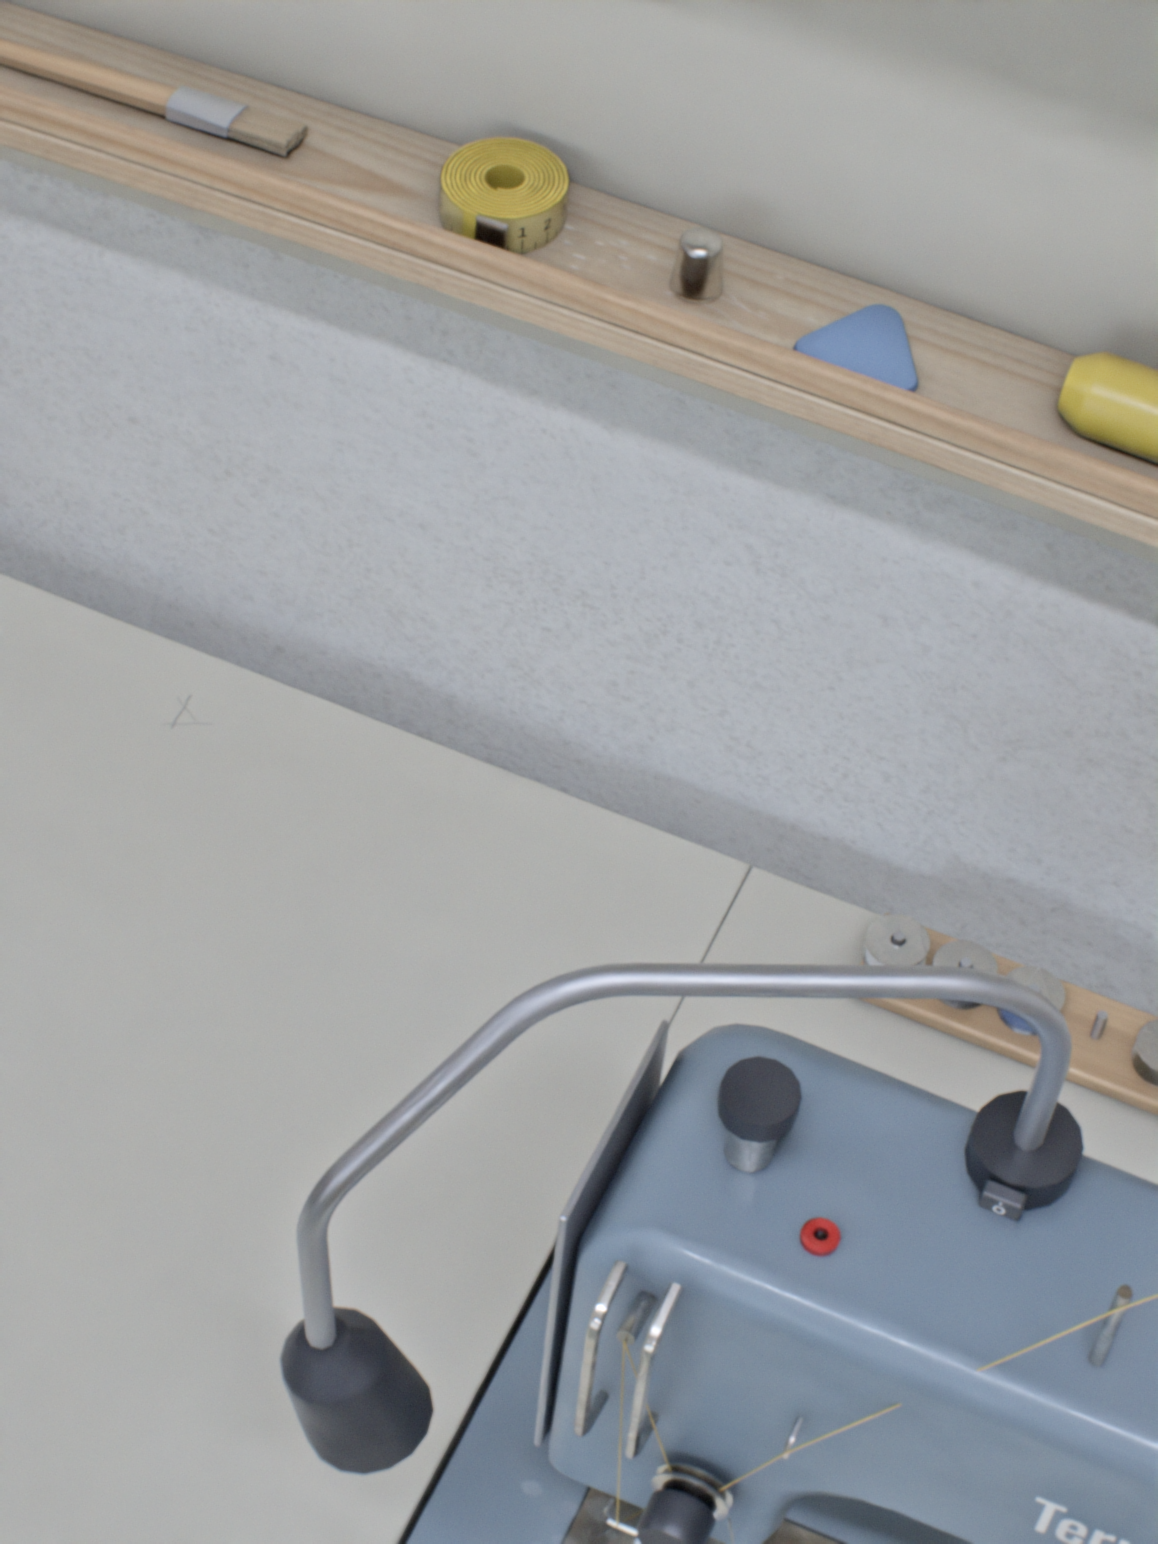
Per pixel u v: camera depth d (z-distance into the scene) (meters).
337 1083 1.128
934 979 0.759
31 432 1.246
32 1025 1.135
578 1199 0.830
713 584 1.140
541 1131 1.121
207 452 1.208
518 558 1.176
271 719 1.235
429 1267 1.082
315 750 1.226
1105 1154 1.130
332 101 1.019
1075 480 0.922
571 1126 1.124
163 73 1.024
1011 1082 1.148
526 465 1.135
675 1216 0.817
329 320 1.121
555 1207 1.101
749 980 0.754
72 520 1.279
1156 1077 1.142
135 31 1.032
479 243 0.960
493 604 1.203
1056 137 0.905
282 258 1.107
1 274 1.179
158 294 1.150
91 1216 1.086
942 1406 0.802
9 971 1.149
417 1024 1.147
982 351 0.962
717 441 1.083
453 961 1.166
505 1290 1.079
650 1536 0.876
